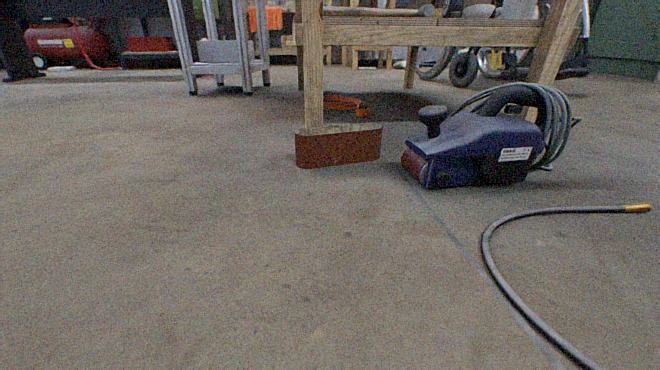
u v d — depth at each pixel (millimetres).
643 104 1229
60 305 285
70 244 371
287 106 1148
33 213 437
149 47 2571
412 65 1515
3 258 346
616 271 329
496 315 276
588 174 571
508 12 757
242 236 388
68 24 2532
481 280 317
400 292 302
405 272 328
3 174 565
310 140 562
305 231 399
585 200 477
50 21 2475
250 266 336
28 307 282
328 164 600
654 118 1002
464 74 1588
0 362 229
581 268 334
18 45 1953
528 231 399
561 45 678
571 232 397
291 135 798
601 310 281
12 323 265
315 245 372
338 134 575
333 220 423
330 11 663
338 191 504
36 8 1882
